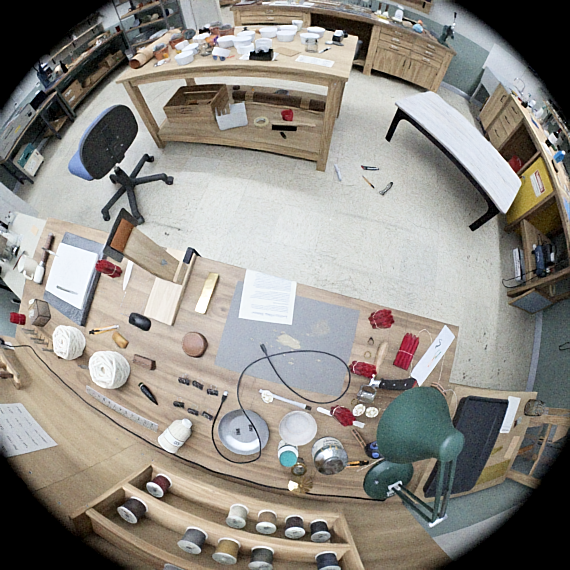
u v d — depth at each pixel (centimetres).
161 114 208.9
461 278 161.5
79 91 213.0
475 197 179.6
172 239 171.7
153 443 60.6
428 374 64.7
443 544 24.3
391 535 34.7
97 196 185.3
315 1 145.4
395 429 30.4
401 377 65.0
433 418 27.3
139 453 53.9
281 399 63.8
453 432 22.5
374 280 162.3
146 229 174.4
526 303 142.1
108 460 42.1
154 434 61.4
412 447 26.8
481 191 138.4
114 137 107.0
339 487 57.0
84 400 62.7
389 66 197.3
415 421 28.7
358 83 216.9
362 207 175.4
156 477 40.9
